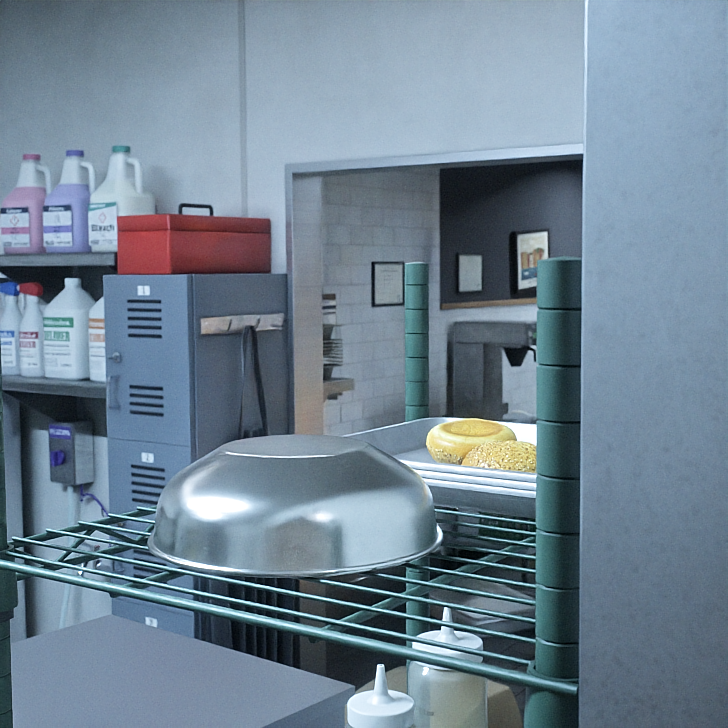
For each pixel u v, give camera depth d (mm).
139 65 3421
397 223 6362
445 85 2832
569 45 2639
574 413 515
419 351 1201
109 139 3516
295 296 3152
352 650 3589
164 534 743
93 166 3283
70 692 1532
